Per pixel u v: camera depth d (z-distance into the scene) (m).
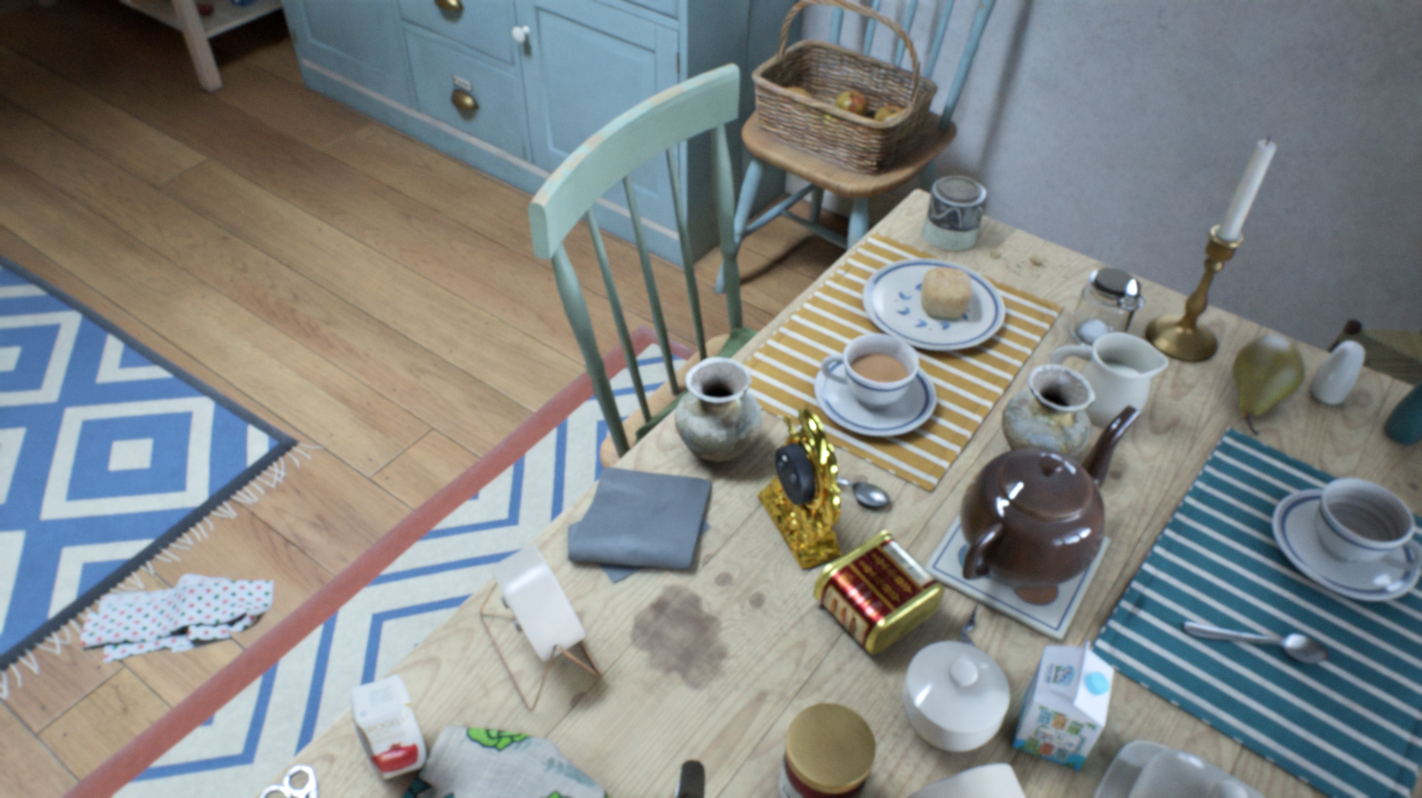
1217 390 1.320
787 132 2.265
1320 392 1.301
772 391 1.298
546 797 0.906
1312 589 1.106
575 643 1.044
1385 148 1.991
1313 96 2.015
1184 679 1.027
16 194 2.867
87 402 2.311
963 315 1.395
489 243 2.756
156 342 2.461
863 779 0.857
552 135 2.724
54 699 1.817
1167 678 1.028
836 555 1.123
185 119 3.156
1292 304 2.272
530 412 2.327
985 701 0.926
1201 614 1.081
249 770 1.729
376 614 1.944
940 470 1.212
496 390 2.377
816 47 2.366
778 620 1.068
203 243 2.731
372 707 0.877
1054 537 1.009
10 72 3.332
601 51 2.435
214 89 3.272
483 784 0.933
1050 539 1.009
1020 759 0.968
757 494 1.184
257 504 2.128
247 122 3.152
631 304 2.594
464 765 0.950
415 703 0.995
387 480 2.180
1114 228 2.424
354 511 2.120
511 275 2.664
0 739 1.764
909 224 1.556
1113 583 1.109
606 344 2.489
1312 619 1.079
